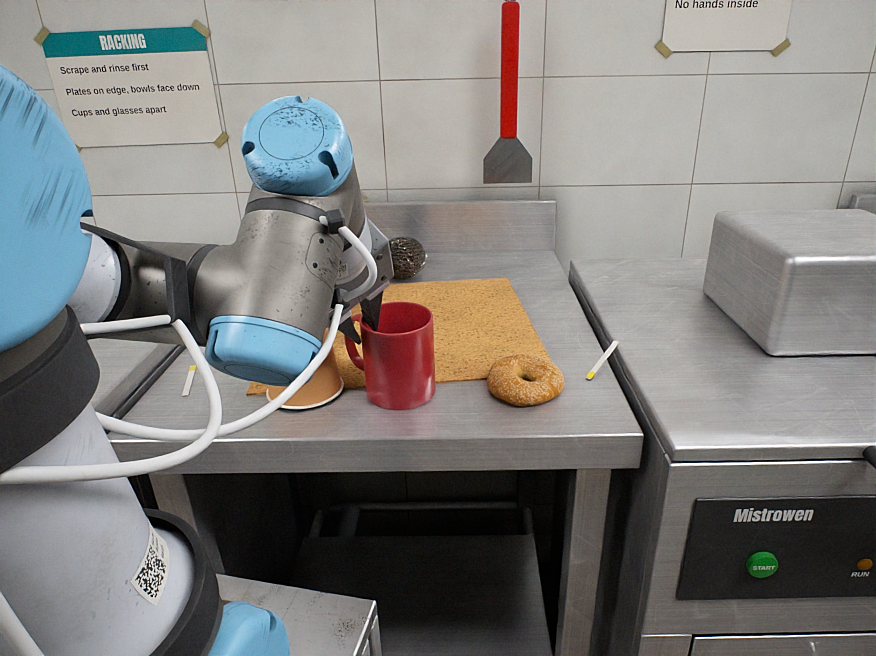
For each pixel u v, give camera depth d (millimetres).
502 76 1012
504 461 625
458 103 1098
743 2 1023
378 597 1105
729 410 611
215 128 1116
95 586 201
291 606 497
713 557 608
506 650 1001
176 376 740
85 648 205
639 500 665
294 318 323
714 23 1037
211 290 326
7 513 171
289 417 651
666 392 646
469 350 784
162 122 1112
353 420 644
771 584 624
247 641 259
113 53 1062
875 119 1105
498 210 1141
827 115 1102
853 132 1115
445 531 1531
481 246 1171
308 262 335
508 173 1089
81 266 165
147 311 336
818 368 686
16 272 145
